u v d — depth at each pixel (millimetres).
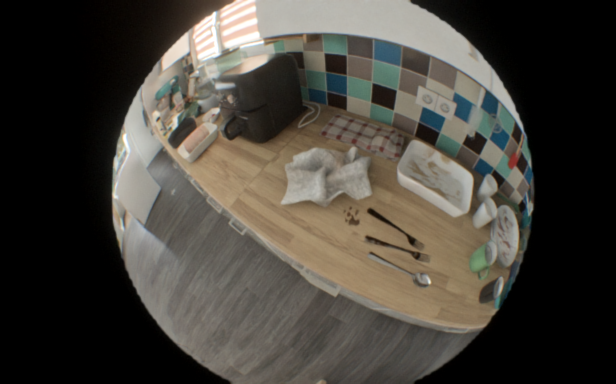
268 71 504
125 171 1005
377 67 545
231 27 583
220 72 648
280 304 1166
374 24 184
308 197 562
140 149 1872
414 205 534
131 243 1345
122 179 952
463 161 610
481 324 235
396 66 500
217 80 515
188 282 1210
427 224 498
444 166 582
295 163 568
